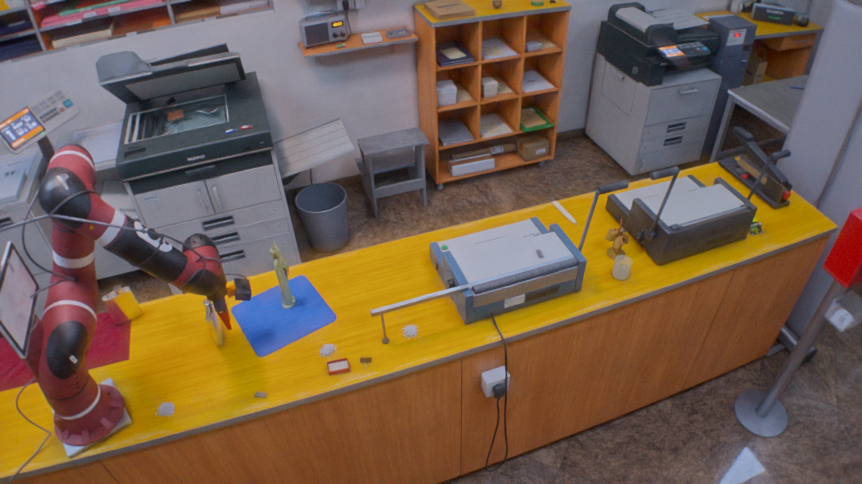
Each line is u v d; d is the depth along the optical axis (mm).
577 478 2315
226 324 1688
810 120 2356
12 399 1579
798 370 2676
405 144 3400
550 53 3648
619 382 2250
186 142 2571
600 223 2170
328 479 1945
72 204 1135
